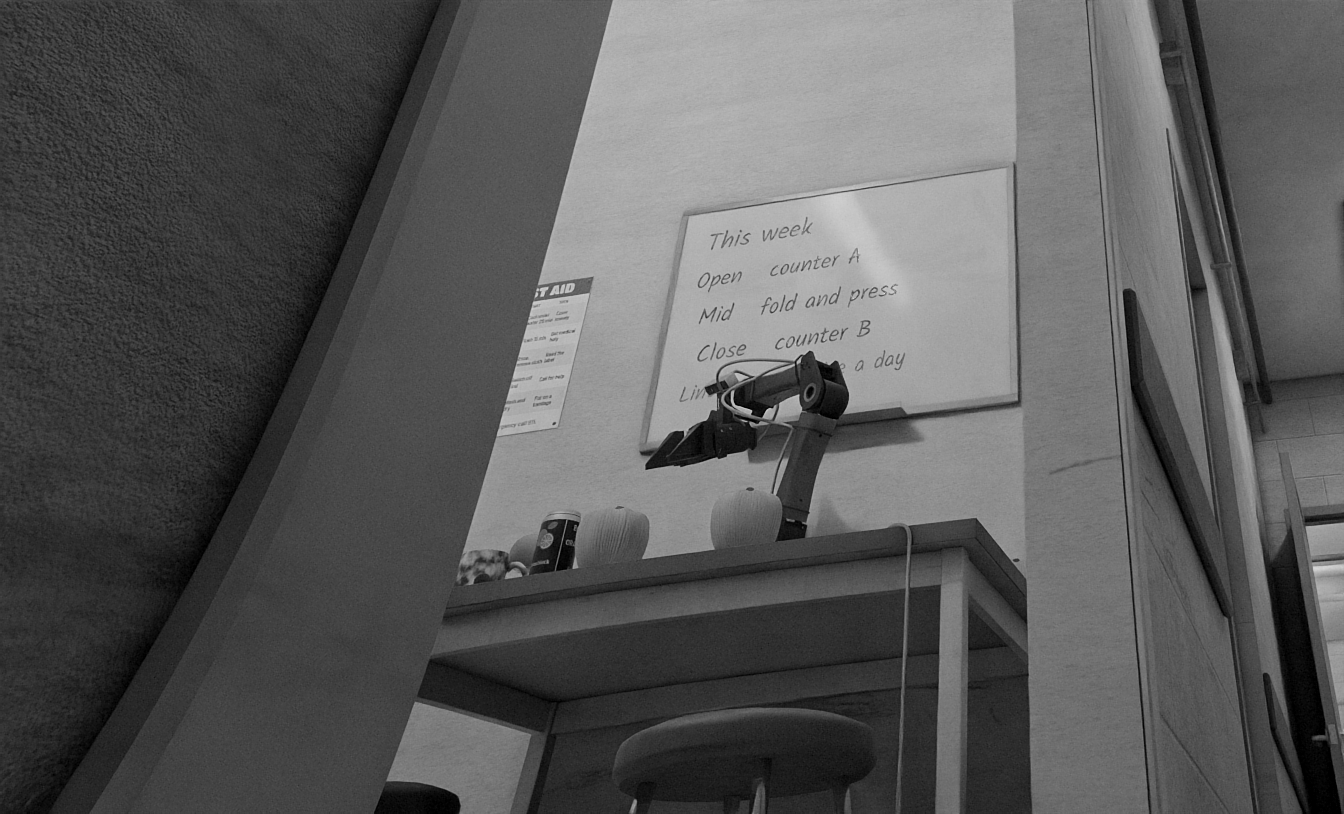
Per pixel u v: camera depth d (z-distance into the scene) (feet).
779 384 8.409
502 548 9.336
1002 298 9.683
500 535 9.403
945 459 9.014
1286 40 14.152
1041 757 4.259
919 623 7.419
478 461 0.972
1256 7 13.659
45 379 0.721
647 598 6.522
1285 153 16.044
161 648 0.753
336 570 0.829
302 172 0.895
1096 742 4.251
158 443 0.772
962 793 5.688
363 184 0.951
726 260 10.464
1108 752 4.227
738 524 6.621
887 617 7.284
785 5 12.298
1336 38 14.157
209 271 0.813
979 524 6.330
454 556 0.933
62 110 0.744
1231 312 19.649
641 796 5.156
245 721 0.768
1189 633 6.211
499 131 1.061
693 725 4.985
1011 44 11.357
